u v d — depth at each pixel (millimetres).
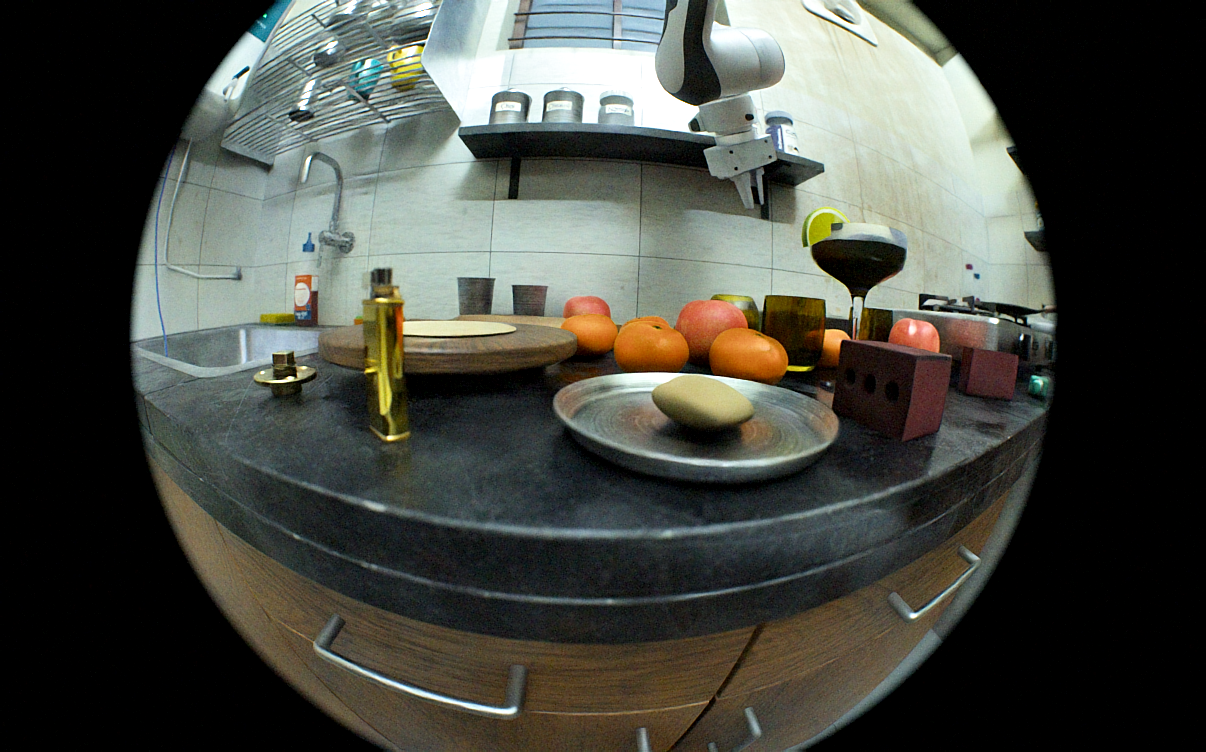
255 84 397
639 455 121
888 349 160
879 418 162
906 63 626
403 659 130
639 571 96
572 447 159
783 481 121
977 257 715
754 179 498
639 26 754
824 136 670
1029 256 466
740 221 692
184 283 388
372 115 581
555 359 266
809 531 97
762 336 280
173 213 300
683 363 307
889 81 642
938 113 650
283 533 93
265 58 392
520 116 568
